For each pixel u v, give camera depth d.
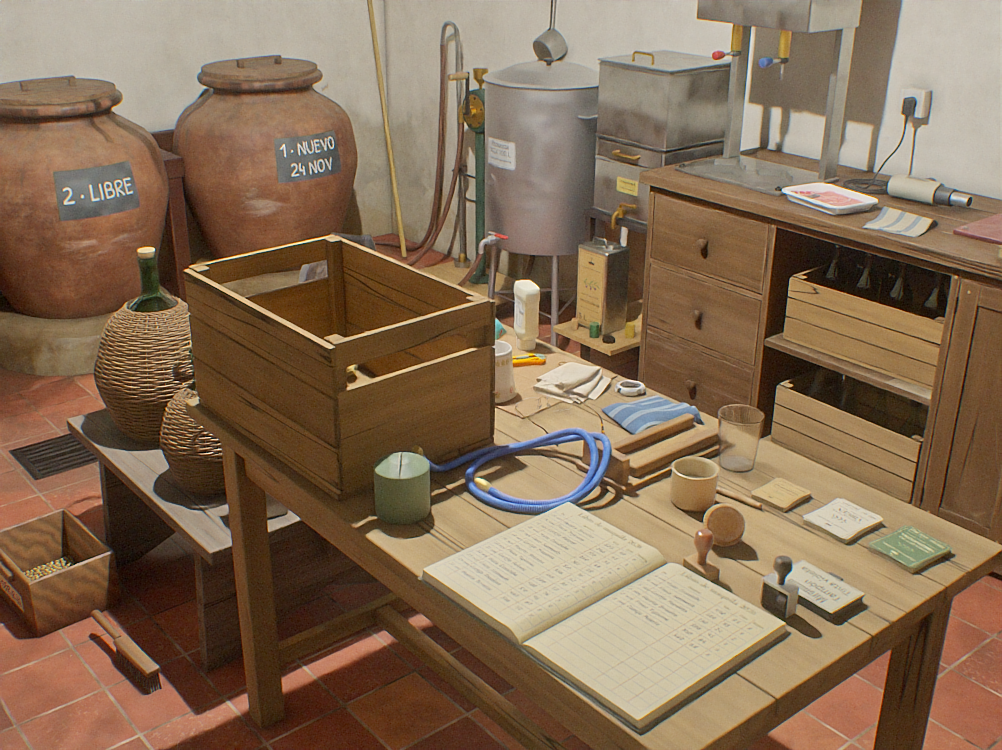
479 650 1.741
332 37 5.402
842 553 1.759
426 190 5.649
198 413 2.212
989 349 2.909
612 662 1.489
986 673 2.715
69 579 2.824
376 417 1.890
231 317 2.024
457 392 1.993
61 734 2.506
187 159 4.585
